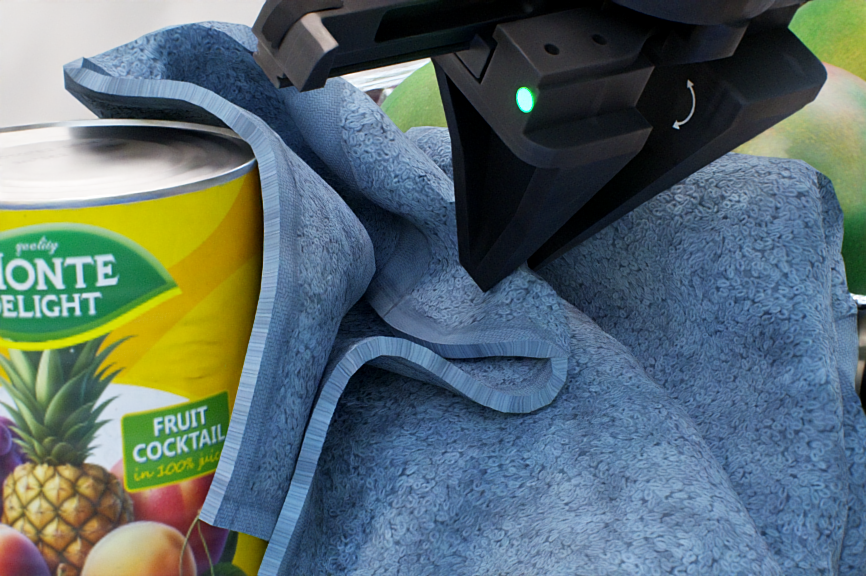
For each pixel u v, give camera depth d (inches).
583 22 16.19
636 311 19.90
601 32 16.17
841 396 18.26
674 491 16.66
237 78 19.79
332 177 21.21
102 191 15.87
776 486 17.68
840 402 18.04
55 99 35.96
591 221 18.40
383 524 17.53
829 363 18.14
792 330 18.19
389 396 18.73
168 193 15.80
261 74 19.65
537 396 17.95
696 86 17.38
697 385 19.00
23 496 16.16
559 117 16.04
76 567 16.29
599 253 20.01
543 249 18.87
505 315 18.61
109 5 37.04
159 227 15.83
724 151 17.91
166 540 16.45
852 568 18.10
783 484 17.67
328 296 16.76
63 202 15.52
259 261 16.93
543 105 15.79
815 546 17.44
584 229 18.47
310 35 14.75
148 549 16.39
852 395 18.69
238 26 19.36
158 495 16.32
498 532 16.88
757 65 17.47
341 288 17.01
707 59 16.32
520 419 18.03
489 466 17.51
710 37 16.20
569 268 20.47
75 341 15.82
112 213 15.63
